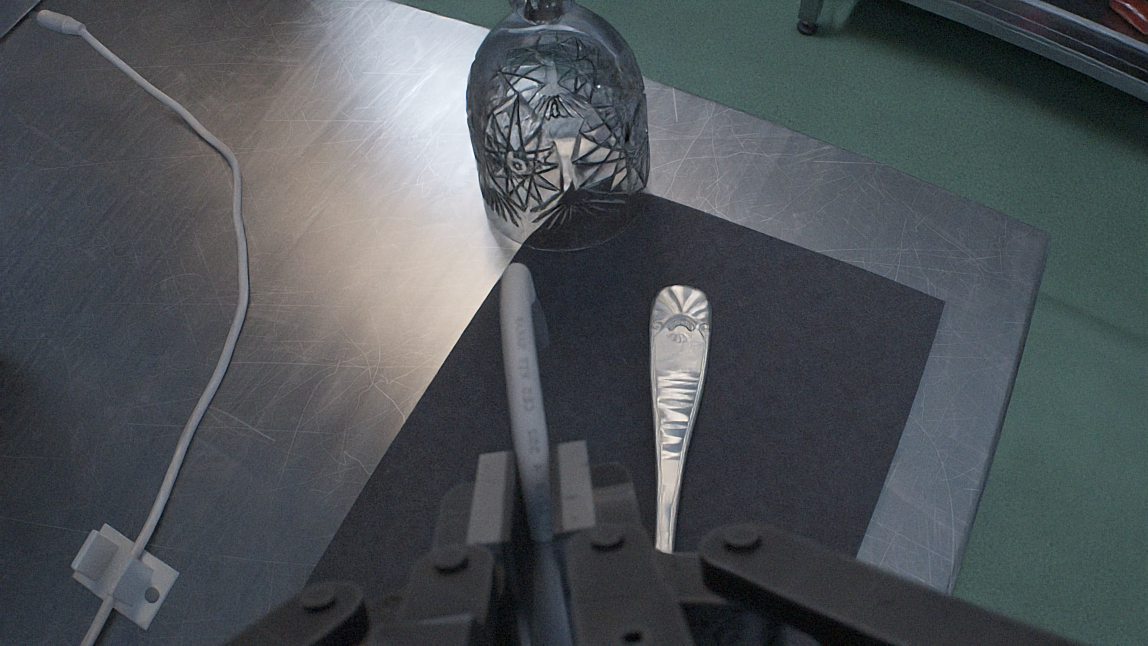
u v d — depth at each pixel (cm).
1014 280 35.2
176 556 28.4
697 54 166.9
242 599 27.9
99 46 35.7
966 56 171.6
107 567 27.8
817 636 10.4
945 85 167.0
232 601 27.9
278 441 30.6
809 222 36.0
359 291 33.6
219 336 32.4
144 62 39.5
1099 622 119.7
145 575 27.5
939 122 162.0
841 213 36.3
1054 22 149.4
